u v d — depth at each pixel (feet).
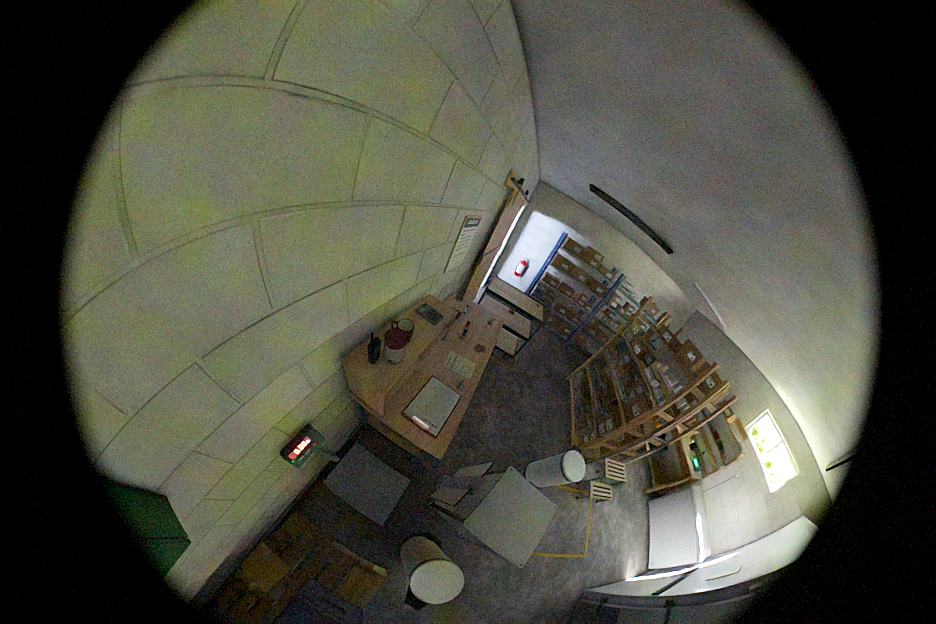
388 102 0.779
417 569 1.091
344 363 2.031
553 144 4.071
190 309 0.291
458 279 5.902
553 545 2.566
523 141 3.524
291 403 1.392
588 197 7.372
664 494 3.674
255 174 0.415
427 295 3.822
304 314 1.256
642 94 0.786
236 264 0.540
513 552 1.298
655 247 6.440
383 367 2.214
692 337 7.963
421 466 4.028
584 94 1.473
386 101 0.761
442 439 2.569
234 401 0.654
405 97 0.838
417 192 1.808
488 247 6.394
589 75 1.027
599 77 0.966
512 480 2.408
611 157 2.869
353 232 1.364
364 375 2.005
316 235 1.035
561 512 3.613
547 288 12.704
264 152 0.388
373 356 2.063
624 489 4.420
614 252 10.037
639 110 1.080
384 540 2.005
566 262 10.356
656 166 1.940
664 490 3.753
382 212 1.542
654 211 3.641
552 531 3.009
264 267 0.748
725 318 3.962
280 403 1.218
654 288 9.601
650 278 9.493
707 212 1.602
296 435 1.537
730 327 3.848
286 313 1.060
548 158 5.469
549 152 4.848
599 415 5.816
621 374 5.827
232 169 0.282
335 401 2.389
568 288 11.154
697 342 7.342
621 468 4.116
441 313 3.561
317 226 1.002
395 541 2.080
